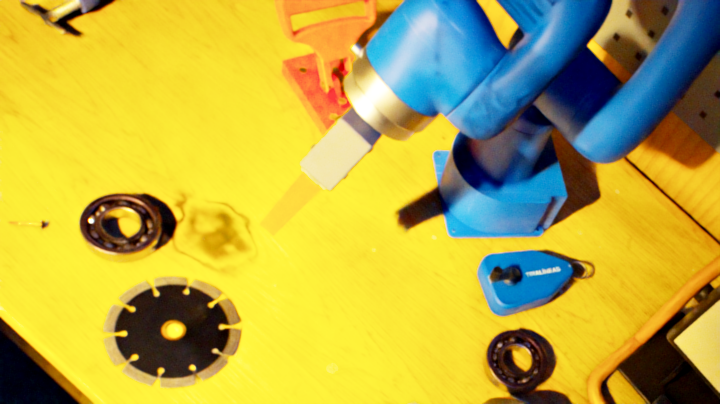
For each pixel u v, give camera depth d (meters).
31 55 0.849
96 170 0.821
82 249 0.782
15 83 0.829
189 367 0.772
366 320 0.862
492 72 0.590
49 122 0.824
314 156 0.600
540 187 0.935
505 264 0.925
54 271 0.763
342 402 0.813
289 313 0.833
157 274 0.799
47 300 0.749
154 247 0.801
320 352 0.827
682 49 0.661
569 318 0.963
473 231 0.958
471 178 0.903
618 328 0.984
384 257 0.904
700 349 0.822
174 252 0.815
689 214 1.137
